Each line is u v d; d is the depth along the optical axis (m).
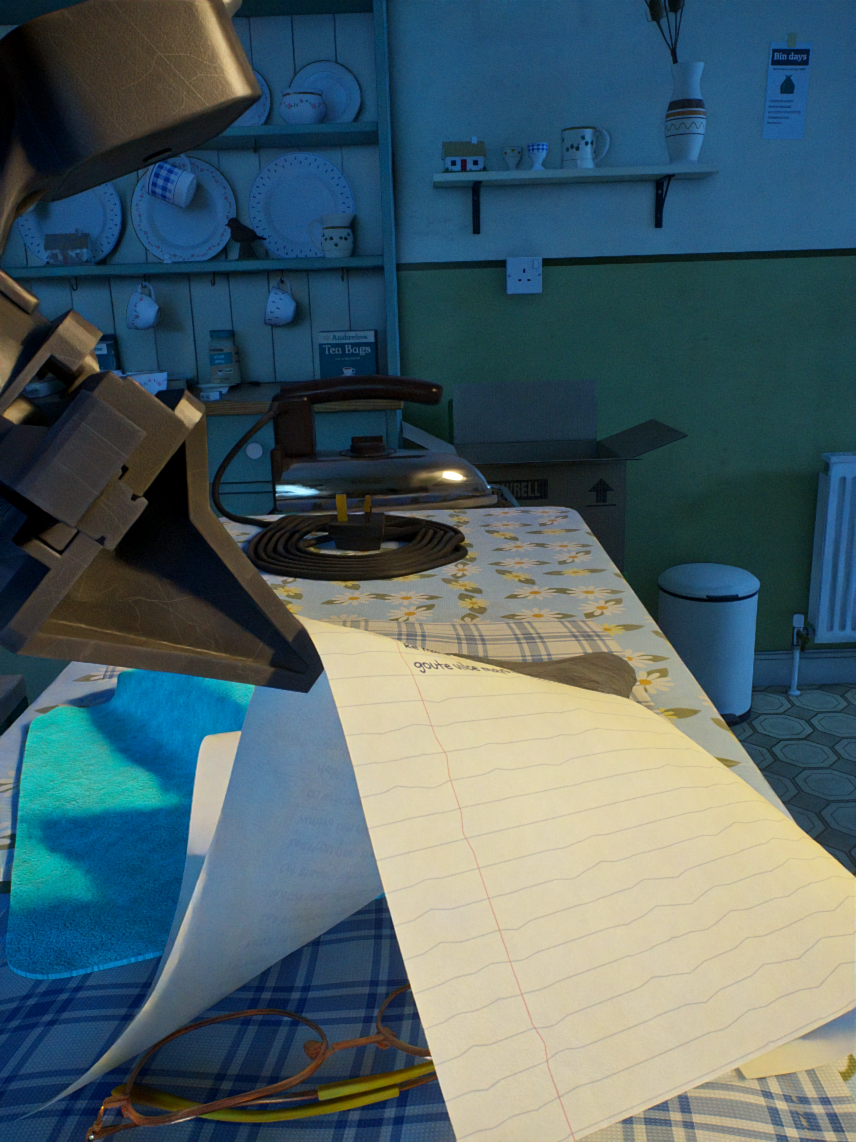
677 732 0.292
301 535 0.856
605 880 0.232
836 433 2.525
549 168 2.347
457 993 0.207
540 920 0.221
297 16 2.227
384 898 0.346
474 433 2.368
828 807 2.071
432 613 0.655
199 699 0.443
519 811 0.234
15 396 0.182
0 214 0.189
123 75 0.188
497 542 0.833
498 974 0.212
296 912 0.263
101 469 0.135
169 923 0.334
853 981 0.231
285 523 0.886
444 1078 0.197
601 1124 0.201
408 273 2.413
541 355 2.469
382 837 0.216
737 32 2.266
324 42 2.241
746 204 2.370
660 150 2.336
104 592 0.212
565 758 0.249
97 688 0.547
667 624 2.455
